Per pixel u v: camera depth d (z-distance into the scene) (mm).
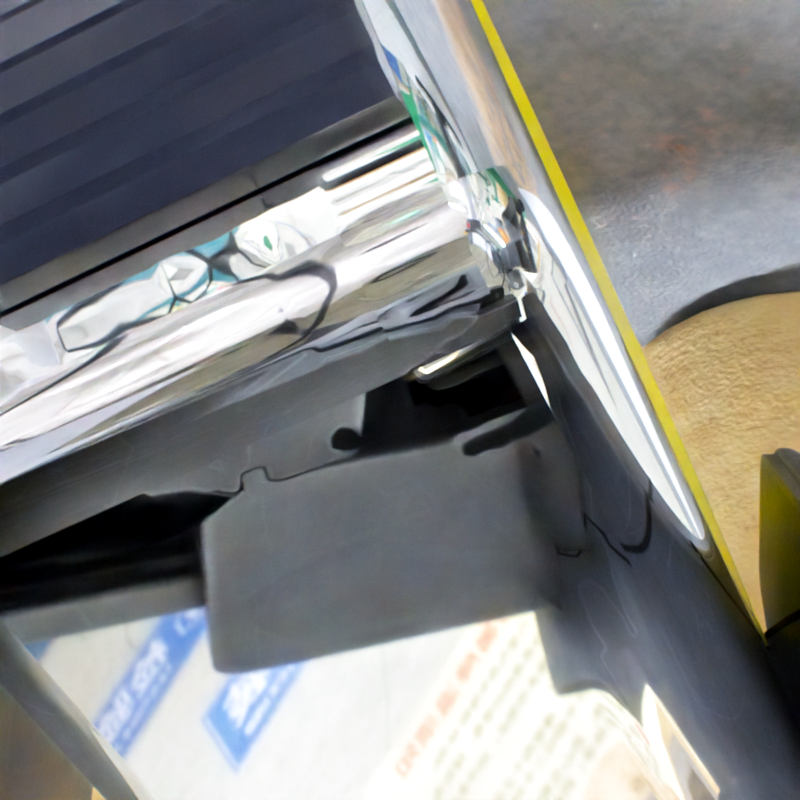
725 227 300
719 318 309
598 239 307
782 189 289
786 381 294
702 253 307
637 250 308
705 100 271
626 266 313
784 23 255
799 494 131
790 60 262
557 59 267
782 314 303
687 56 263
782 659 138
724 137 279
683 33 259
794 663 133
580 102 275
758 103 271
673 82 269
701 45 261
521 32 262
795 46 259
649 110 275
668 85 269
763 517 144
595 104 275
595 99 274
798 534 131
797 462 138
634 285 318
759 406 293
